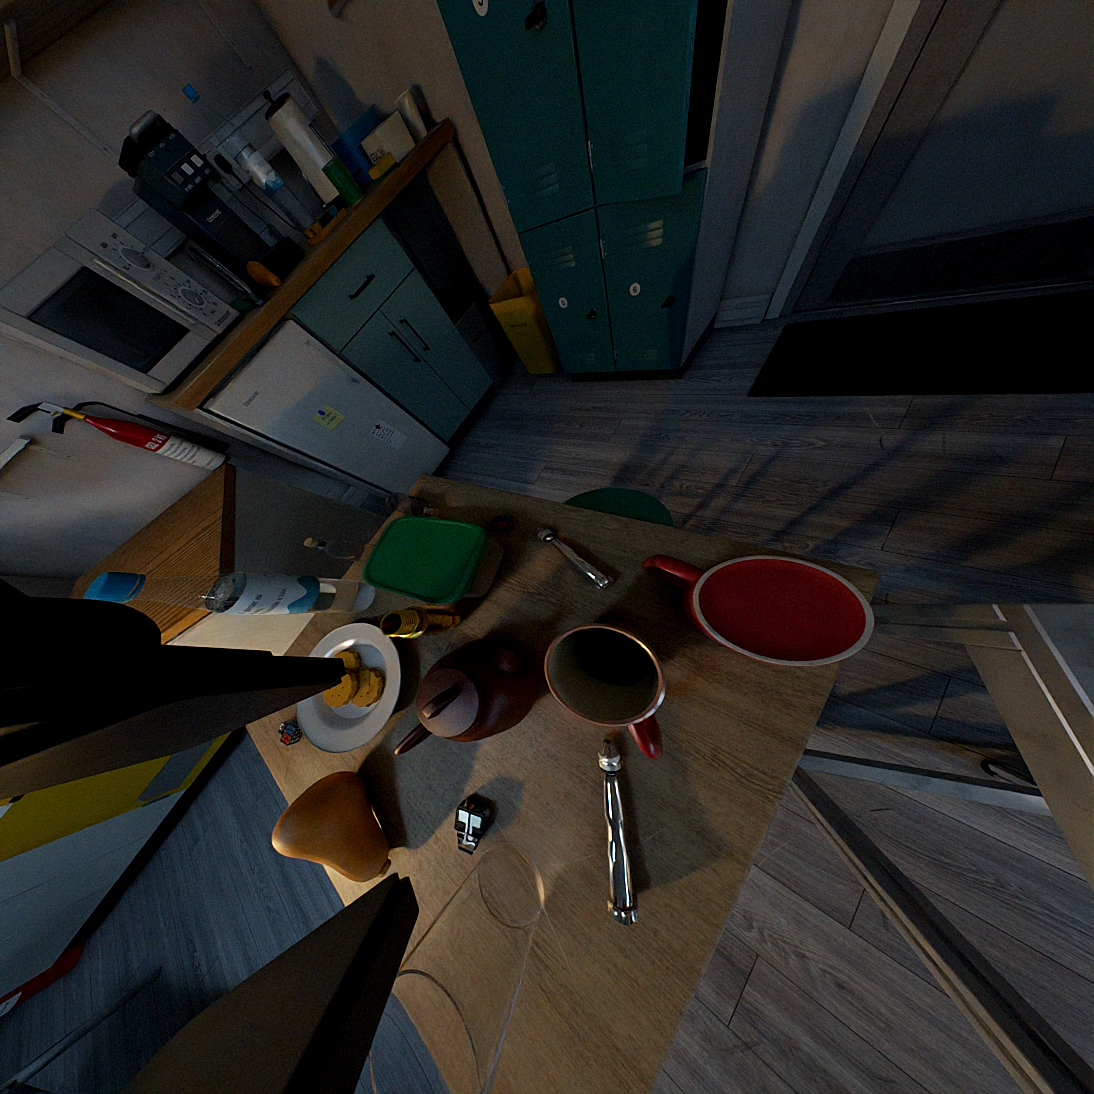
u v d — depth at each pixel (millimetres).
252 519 649
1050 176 688
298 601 298
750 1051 537
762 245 974
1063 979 457
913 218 818
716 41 646
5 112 679
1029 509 678
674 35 450
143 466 1075
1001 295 882
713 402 1118
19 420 822
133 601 596
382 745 295
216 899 1083
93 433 962
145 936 1137
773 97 708
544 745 239
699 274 852
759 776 185
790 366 1049
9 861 894
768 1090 515
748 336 1178
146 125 621
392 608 366
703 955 165
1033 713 165
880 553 749
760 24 533
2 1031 1220
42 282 610
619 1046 164
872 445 854
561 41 532
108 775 987
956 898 519
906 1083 472
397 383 1177
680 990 163
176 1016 966
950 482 752
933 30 579
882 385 904
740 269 1058
